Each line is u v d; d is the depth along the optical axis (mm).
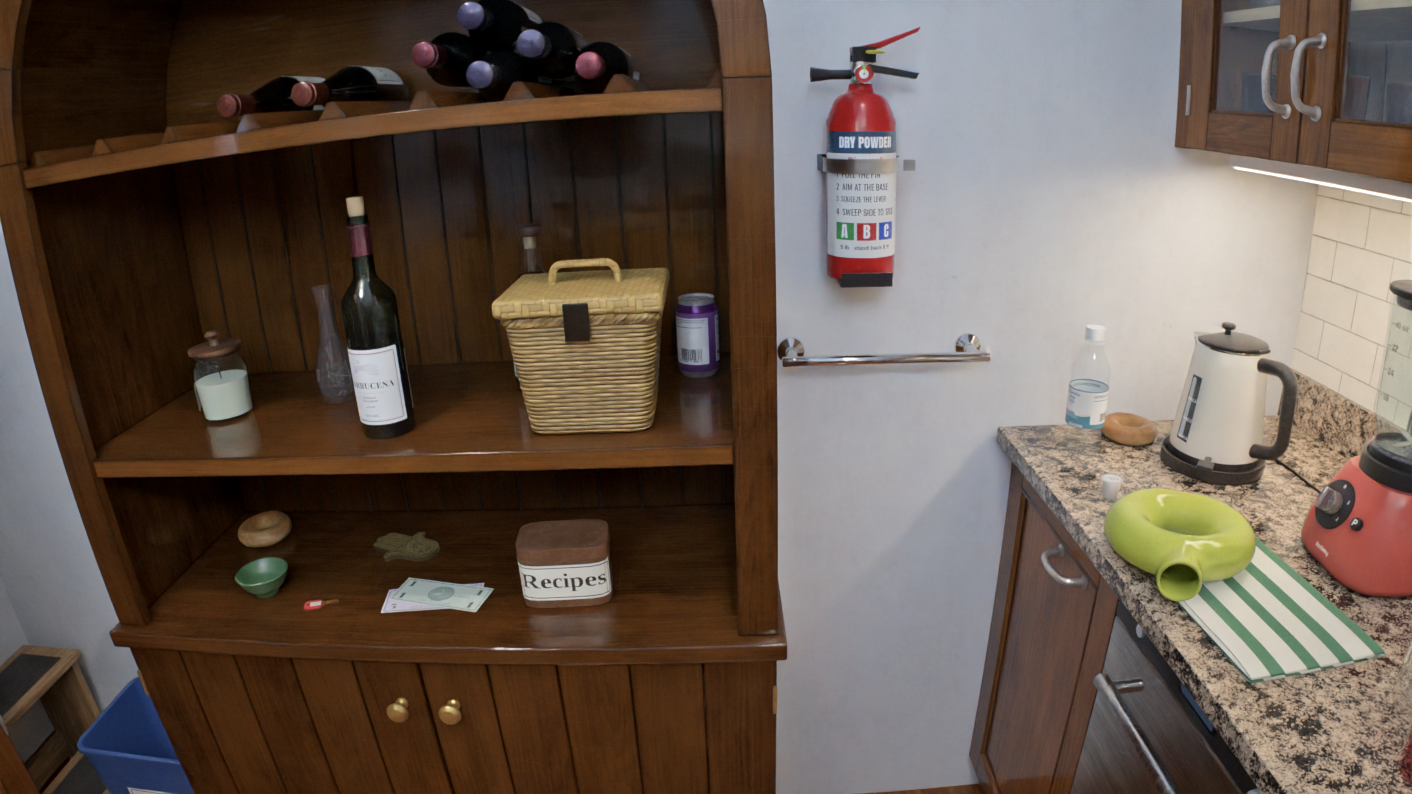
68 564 1579
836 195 1218
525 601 1209
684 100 878
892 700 1686
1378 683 726
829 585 1579
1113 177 1298
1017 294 1374
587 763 1207
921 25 1216
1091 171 1296
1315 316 1334
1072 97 1252
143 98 1164
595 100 877
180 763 1236
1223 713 729
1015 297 1376
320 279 1347
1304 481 1176
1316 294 1326
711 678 1145
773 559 1077
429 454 1030
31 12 855
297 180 1284
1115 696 940
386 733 1192
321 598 1224
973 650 1641
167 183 1258
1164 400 1444
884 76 1246
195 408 1239
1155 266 1353
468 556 1347
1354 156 838
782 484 1501
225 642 1113
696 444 1033
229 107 951
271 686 1163
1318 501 932
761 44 850
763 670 1141
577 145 1274
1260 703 729
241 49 1201
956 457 1483
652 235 1327
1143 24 1204
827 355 1346
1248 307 1378
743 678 1146
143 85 1155
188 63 1205
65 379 983
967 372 1425
